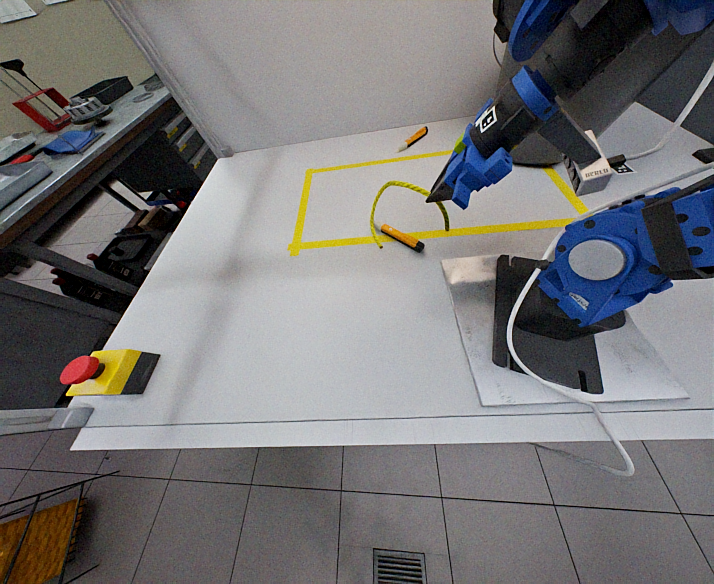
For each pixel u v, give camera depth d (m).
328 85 0.581
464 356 0.302
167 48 0.510
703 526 0.714
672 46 0.296
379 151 0.617
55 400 0.688
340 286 0.390
